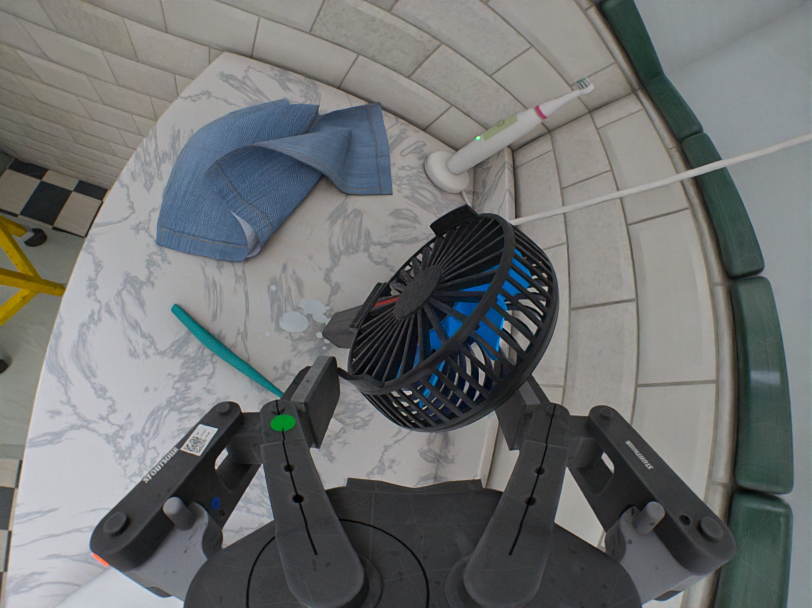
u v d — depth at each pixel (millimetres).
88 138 291
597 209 241
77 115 231
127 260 149
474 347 319
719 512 74
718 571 60
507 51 217
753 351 86
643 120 190
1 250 277
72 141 287
